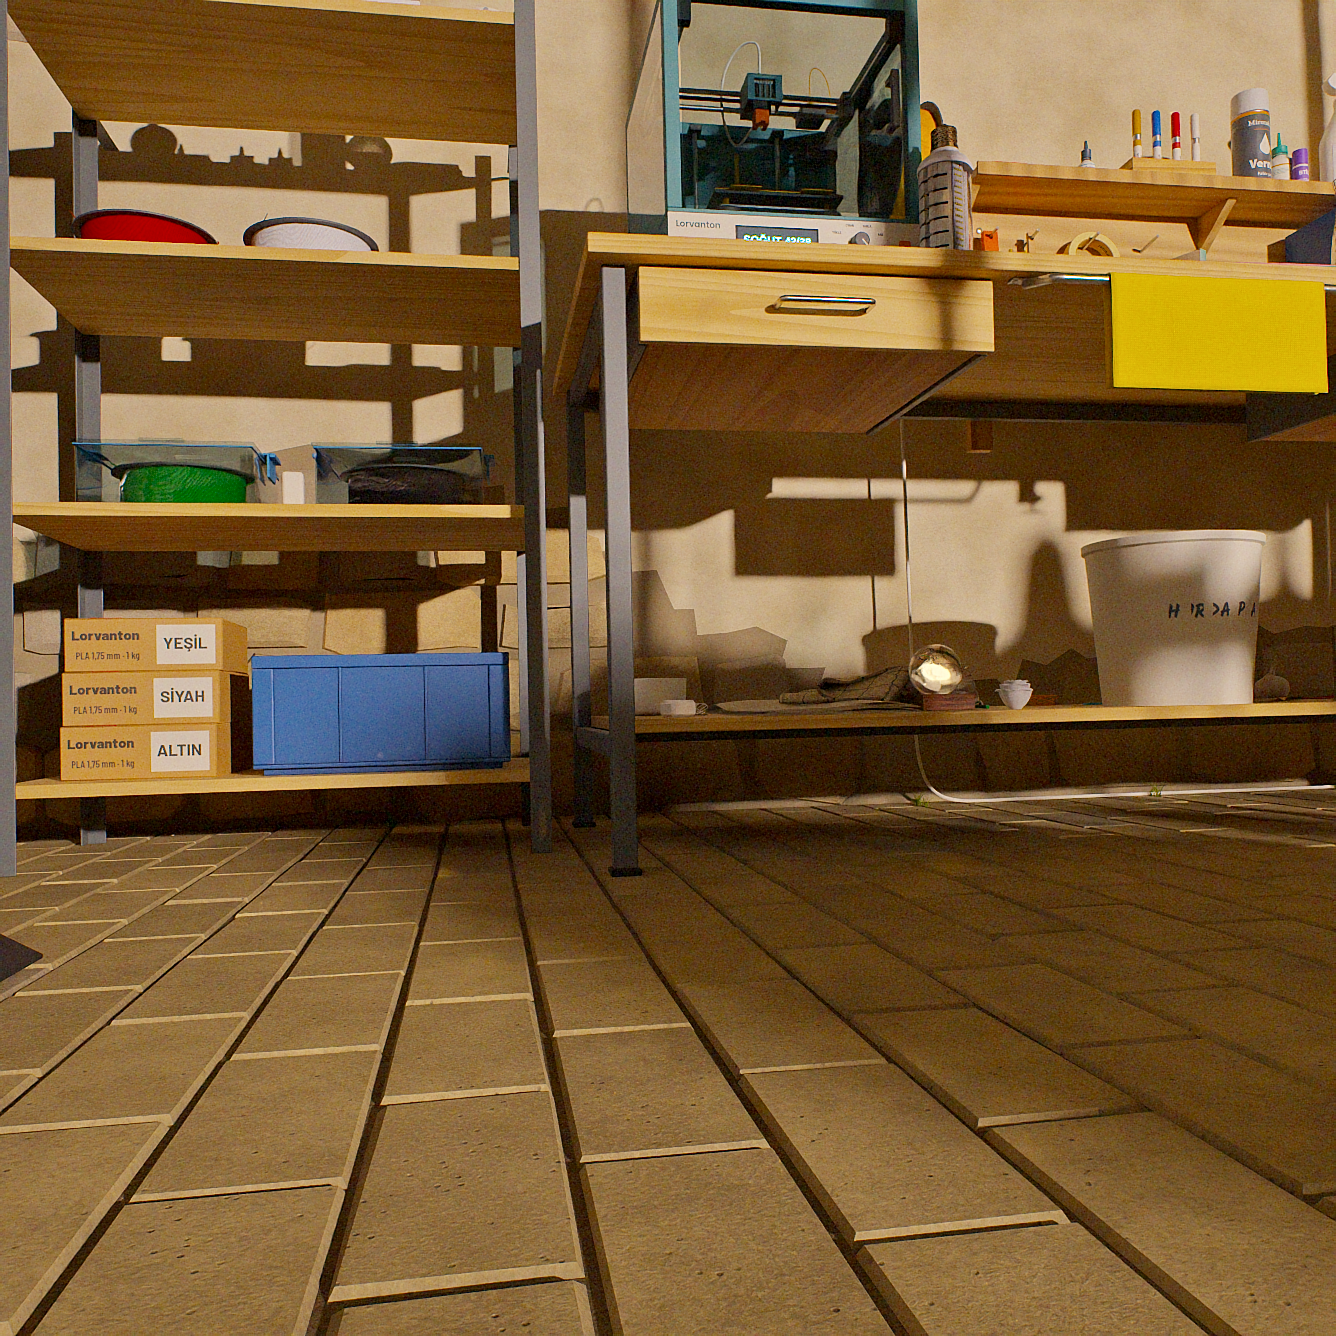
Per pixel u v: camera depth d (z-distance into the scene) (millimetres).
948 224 1441
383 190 2049
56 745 1947
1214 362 1397
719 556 2135
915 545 2204
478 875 1389
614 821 1351
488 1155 523
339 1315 391
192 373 1981
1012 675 2236
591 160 2118
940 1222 446
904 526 2095
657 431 2124
